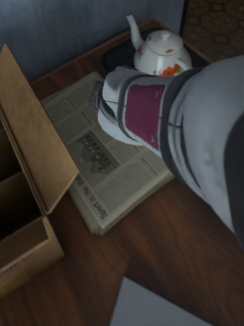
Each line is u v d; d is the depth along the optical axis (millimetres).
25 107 498
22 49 813
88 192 607
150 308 479
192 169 108
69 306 507
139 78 247
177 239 551
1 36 756
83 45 925
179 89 139
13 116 521
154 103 170
